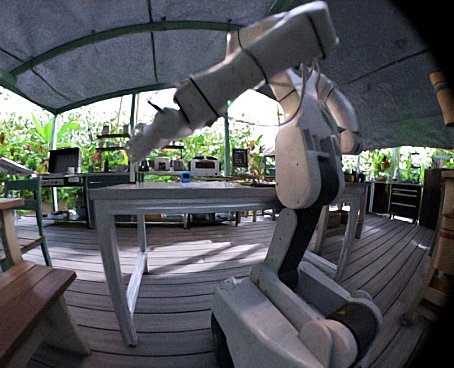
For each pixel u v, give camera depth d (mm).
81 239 1785
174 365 442
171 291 990
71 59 1354
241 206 507
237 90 249
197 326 680
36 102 1827
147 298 901
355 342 140
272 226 2377
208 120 299
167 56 1863
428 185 927
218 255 1535
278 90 436
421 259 507
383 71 825
